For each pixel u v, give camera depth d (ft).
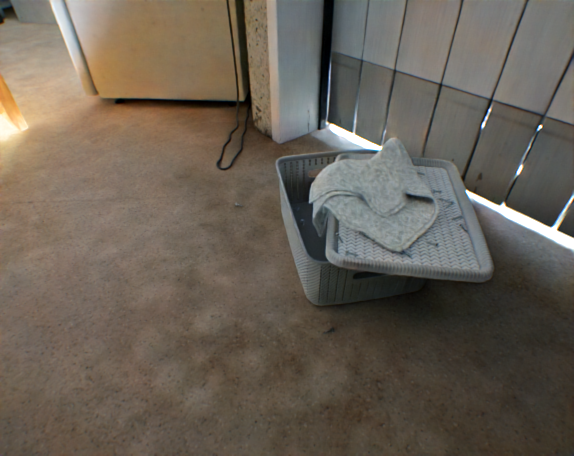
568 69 2.375
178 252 2.814
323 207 2.334
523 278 2.590
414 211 2.381
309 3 3.436
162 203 3.293
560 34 2.330
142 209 3.228
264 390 1.994
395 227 2.222
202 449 1.776
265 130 4.249
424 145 3.478
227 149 4.041
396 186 2.449
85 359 2.141
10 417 1.896
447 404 1.931
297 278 2.605
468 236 2.224
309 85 3.954
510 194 3.020
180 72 4.593
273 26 3.371
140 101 5.101
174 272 2.657
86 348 2.195
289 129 4.095
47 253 2.816
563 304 2.416
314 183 2.631
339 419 1.877
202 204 3.278
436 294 2.487
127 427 1.855
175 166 3.776
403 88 3.379
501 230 2.981
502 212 3.159
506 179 2.992
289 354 2.156
